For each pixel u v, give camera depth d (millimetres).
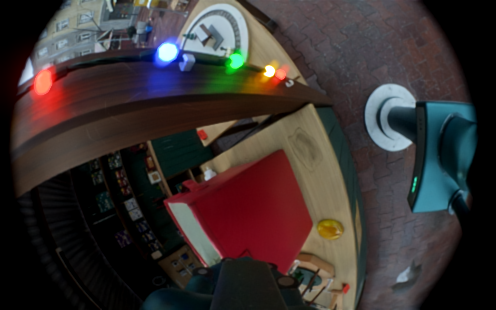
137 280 1029
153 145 1531
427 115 116
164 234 1638
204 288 61
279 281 79
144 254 1233
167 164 1588
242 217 210
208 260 364
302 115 304
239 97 119
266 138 393
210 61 91
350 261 289
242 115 176
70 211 643
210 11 445
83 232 729
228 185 216
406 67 377
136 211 1374
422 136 149
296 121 318
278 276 88
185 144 1839
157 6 2303
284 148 364
